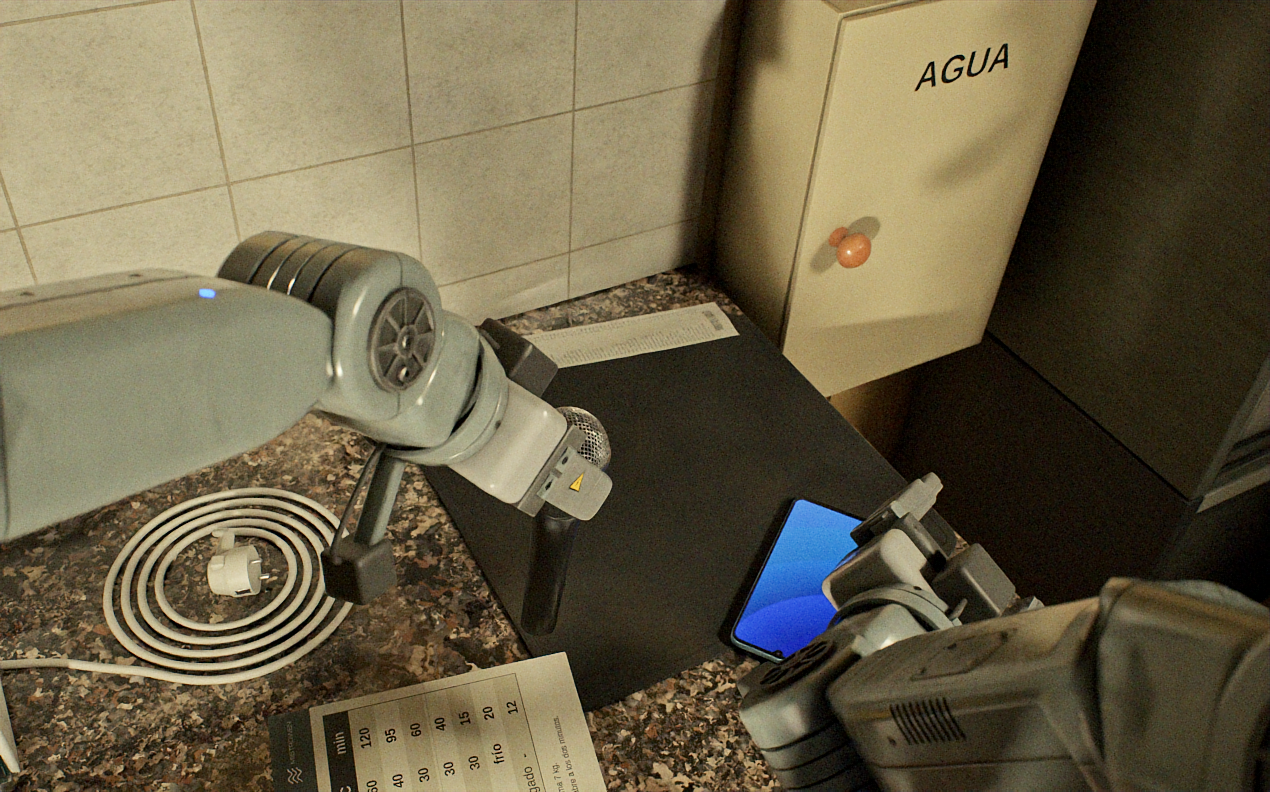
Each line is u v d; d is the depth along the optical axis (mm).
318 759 830
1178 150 1166
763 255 1203
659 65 1094
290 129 956
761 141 1148
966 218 1238
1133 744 351
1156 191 1201
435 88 996
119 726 845
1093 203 1273
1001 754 413
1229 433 1216
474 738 847
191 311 383
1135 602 364
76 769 820
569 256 1183
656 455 1061
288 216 1003
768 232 1183
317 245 470
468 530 985
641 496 1024
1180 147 1163
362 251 465
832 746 515
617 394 1117
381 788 817
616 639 915
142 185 926
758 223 1194
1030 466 1475
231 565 909
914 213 1191
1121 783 353
